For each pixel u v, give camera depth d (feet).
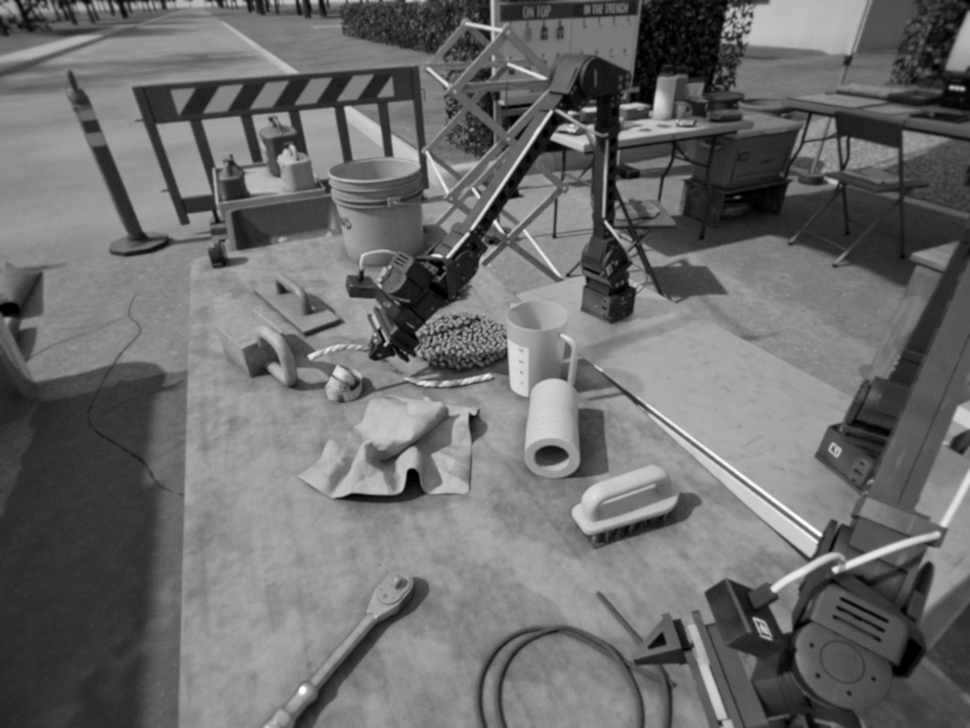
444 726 1.816
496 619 2.122
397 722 1.829
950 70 18.199
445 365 3.593
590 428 3.035
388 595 2.139
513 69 13.814
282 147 11.568
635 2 14.236
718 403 3.390
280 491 2.708
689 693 1.880
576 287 4.777
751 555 2.329
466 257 3.065
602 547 2.383
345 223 4.833
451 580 2.269
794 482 2.835
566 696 1.883
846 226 12.050
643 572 2.275
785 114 14.766
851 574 1.456
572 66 3.054
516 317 3.263
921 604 1.360
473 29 7.322
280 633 2.099
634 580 2.246
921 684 1.884
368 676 1.956
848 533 1.502
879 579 1.423
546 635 2.063
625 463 2.803
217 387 3.457
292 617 2.152
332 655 1.950
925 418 1.495
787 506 2.705
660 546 2.379
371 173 5.181
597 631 2.071
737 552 2.344
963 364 1.485
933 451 1.469
